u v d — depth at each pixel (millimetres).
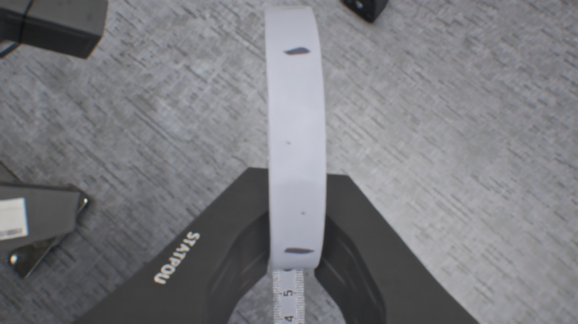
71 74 286
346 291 109
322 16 271
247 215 107
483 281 231
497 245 233
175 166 265
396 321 82
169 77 277
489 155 242
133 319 78
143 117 274
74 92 284
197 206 259
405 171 247
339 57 264
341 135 255
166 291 84
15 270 252
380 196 246
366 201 117
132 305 80
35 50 293
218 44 276
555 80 245
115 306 80
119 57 284
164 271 88
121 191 267
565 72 245
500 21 255
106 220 265
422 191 244
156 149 269
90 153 274
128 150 271
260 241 113
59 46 105
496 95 248
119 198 266
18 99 288
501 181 239
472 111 248
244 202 112
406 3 265
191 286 86
